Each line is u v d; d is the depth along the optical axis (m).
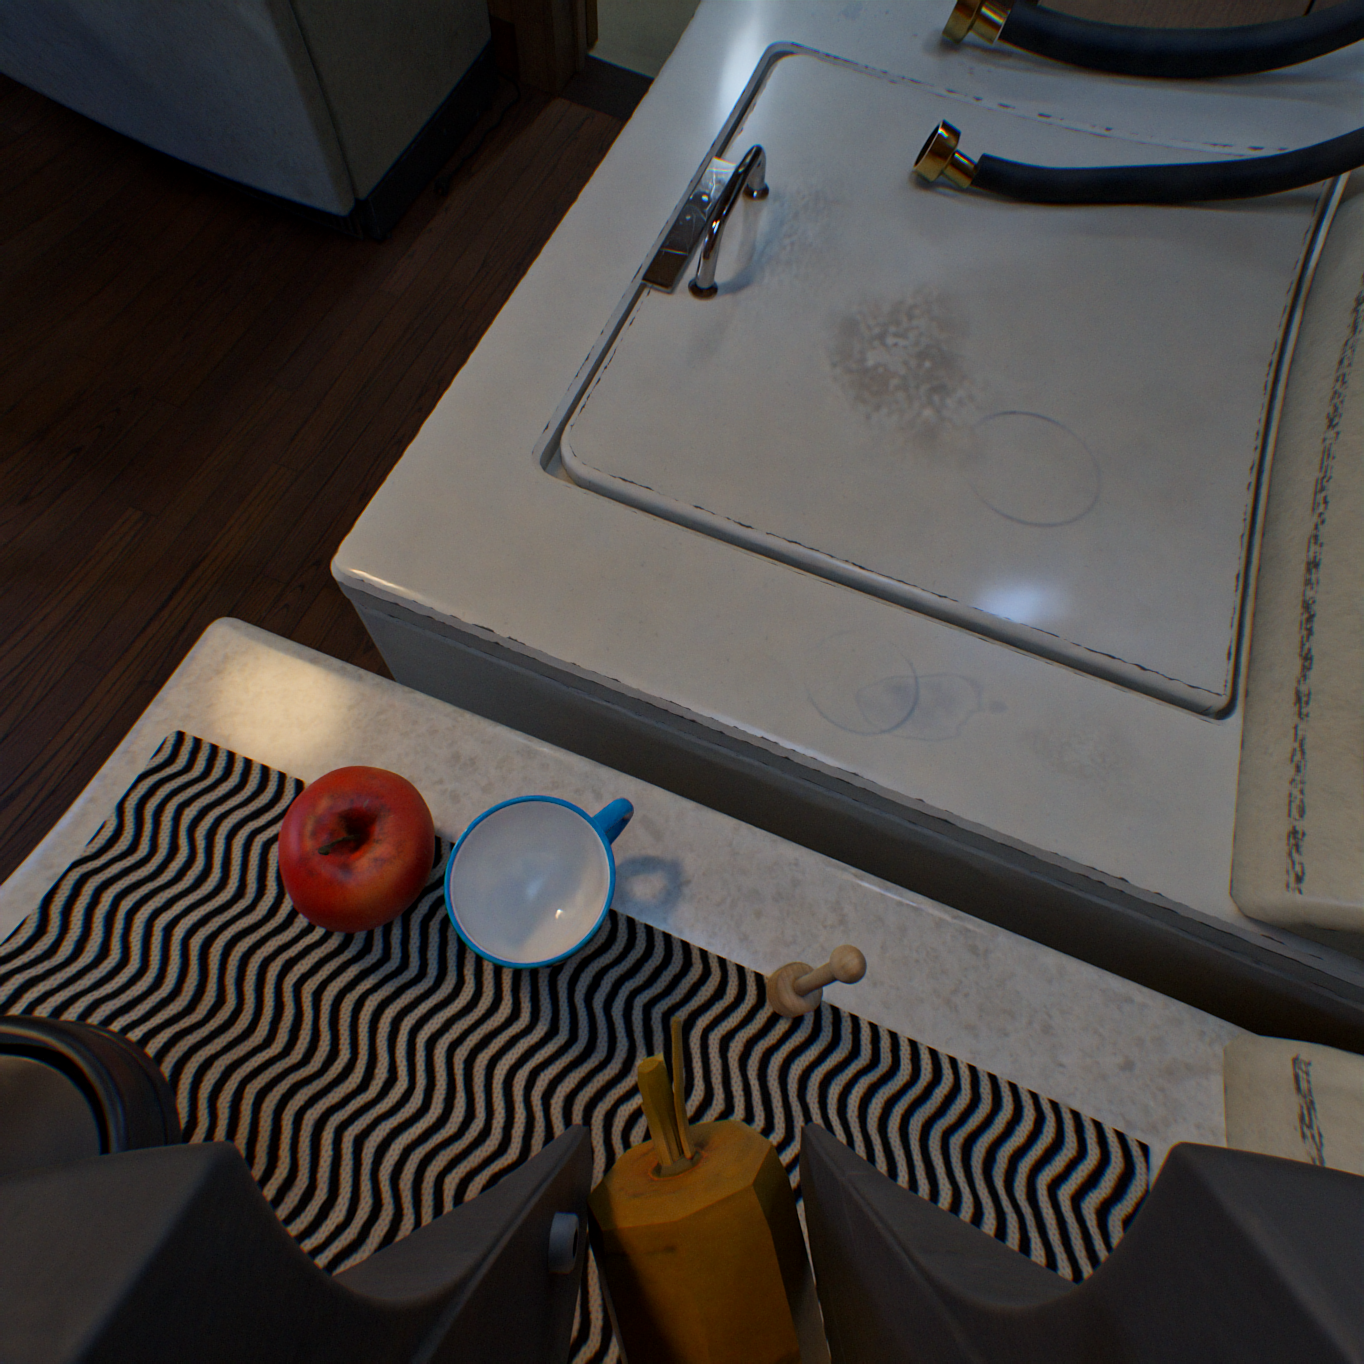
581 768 0.410
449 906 0.318
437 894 0.379
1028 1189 0.346
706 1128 0.138
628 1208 0.120
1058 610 0.465
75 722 1.342
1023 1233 0.339
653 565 0.464
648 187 0.598
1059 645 0.457
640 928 0.378
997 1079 0.362
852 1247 0.100
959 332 0.552
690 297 0.548
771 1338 0.116
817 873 0.396
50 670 1.376
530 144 2.028
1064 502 0.498
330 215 1.795
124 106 1.663
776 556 0.479
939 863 0.474
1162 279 0.586
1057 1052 0.370
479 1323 0.076
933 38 0.692
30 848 1.258
